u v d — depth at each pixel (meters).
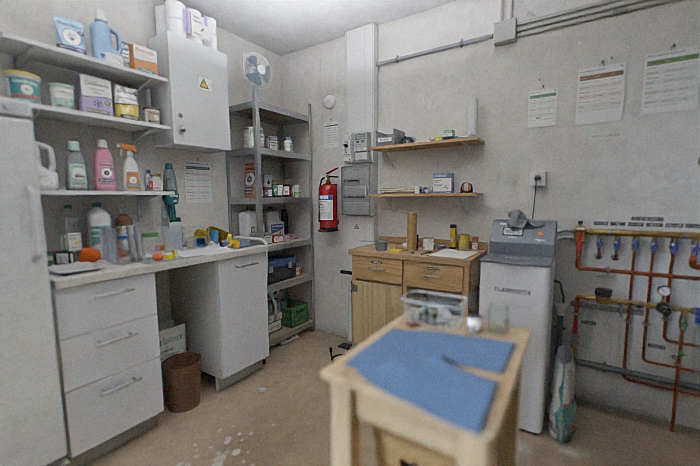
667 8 1.684
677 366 1.715
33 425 1.301
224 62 2.329
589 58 1.869
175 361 2.060
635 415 1.885
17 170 1.225
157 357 1.746
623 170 1.835
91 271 1.528
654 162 1.764
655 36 1.717
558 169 1.996
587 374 2.014
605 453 1.609
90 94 1.755
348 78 2.632
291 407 1.980
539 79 1.986
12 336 1.238
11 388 1.244
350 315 2.836
